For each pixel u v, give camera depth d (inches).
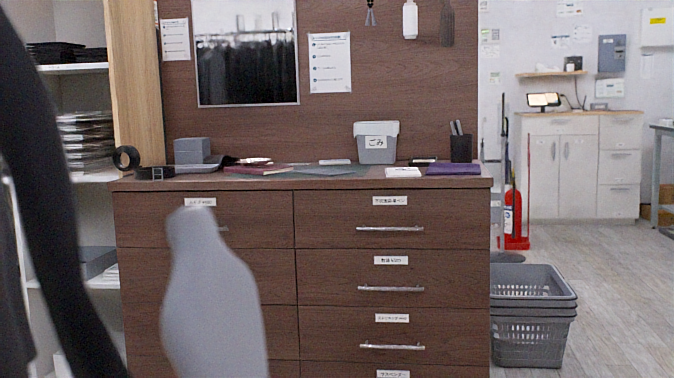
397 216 76.23
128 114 87.79
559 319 96.65
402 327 78.39
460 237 75.54
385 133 88.14
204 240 20.72
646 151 210.76
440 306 77.26
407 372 79.17
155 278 82.13
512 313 97.57
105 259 95.39
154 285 82.31
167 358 83.74
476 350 77.50
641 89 207.89
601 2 205.40
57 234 19.76
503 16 210.40
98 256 100.61
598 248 171.72
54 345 97.91
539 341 98.61
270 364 81.75
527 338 98.84
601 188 196.73
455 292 76.71
